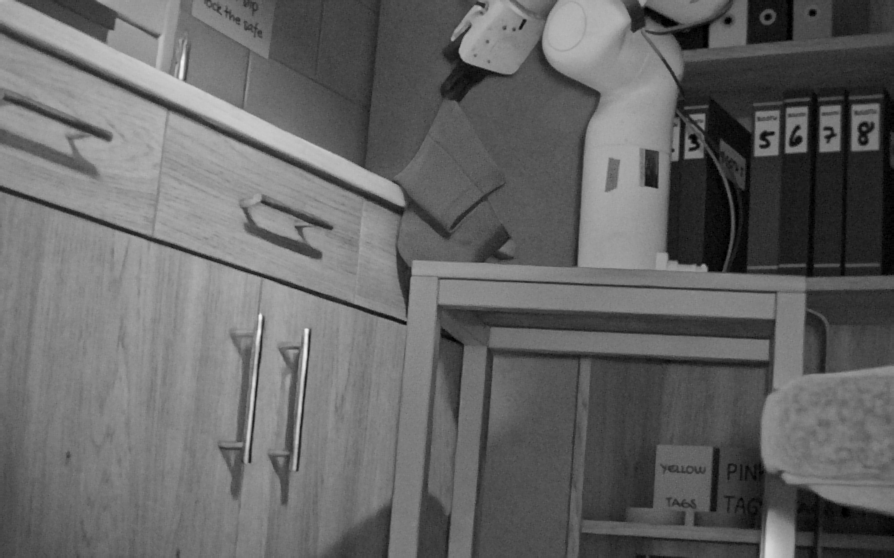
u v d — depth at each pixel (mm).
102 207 1466
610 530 2113
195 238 1597
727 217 2247
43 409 1386
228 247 1649
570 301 1389
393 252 1964
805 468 439
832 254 2051
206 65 2413
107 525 1461
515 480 2545
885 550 1967
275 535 1714
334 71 2752
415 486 1383
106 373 1467
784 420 447
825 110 2098
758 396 2349
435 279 1419
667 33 1504
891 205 2096
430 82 2800
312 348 1792
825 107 2099
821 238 2064
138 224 1515
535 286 1399
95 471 1448
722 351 1638
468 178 1921
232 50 2475
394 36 2864
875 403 425
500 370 2603
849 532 2003
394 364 1960
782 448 446
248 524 1669
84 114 1445
